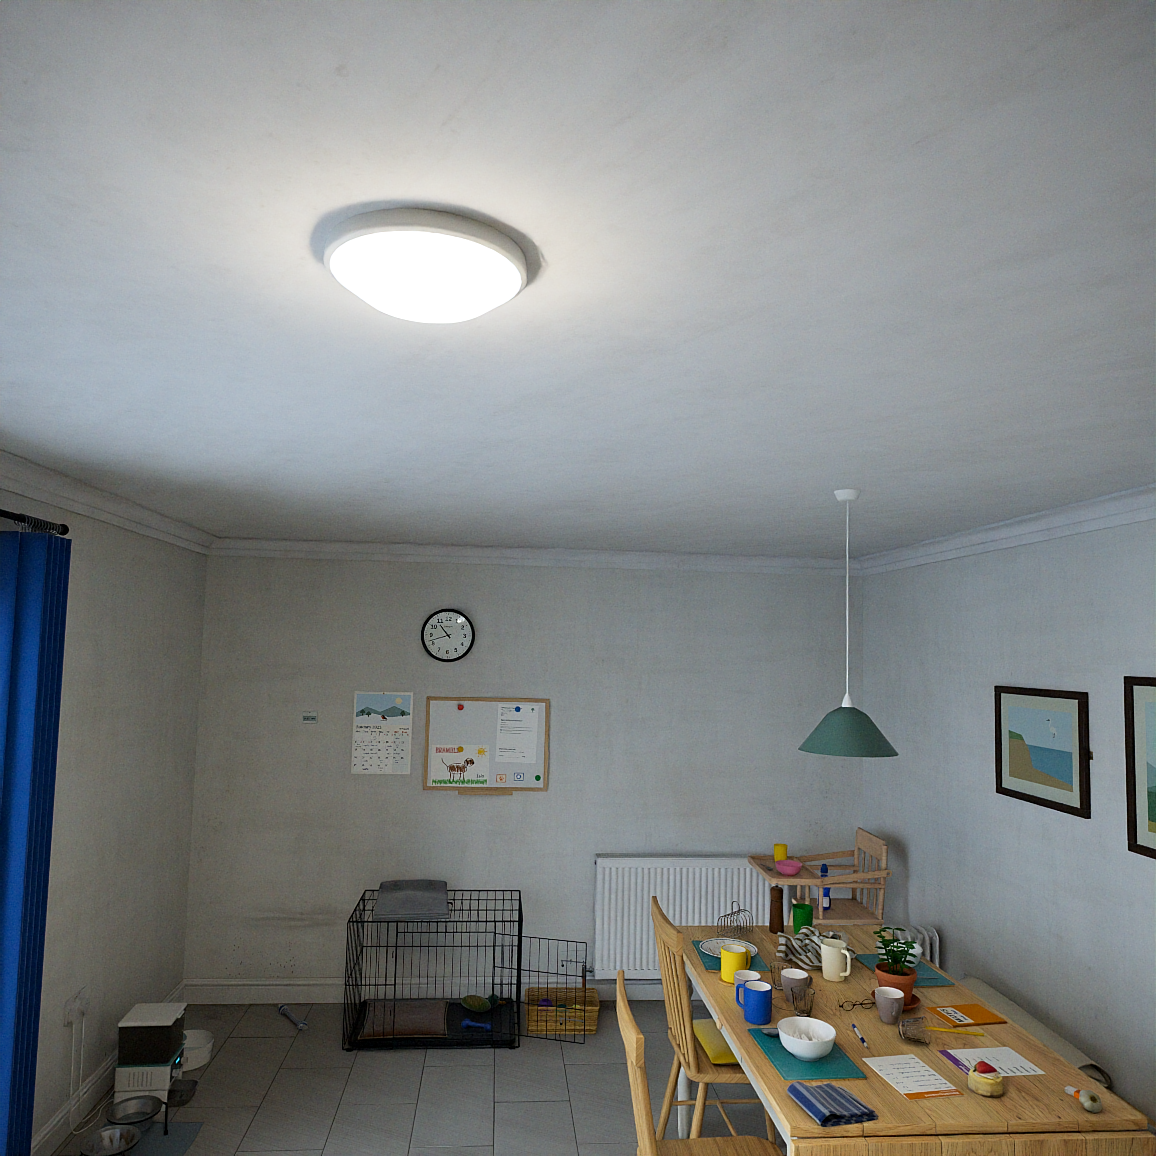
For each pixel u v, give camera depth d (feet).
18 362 5.473
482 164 3.103
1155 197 3.212
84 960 10.587
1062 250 3.644
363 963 14.281
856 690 15.330
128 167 3.179
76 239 3.764
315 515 11.692
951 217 3.394
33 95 2.770
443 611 14.692
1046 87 2.612
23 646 8.362
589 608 15.035
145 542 12.019
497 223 3.531
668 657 15.089
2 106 2.832
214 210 3.481
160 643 12.664
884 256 3.738
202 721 14.349
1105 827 9.169
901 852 13.716
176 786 13.478
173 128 2.930
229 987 14.029
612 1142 10.349
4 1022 8.113
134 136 2.982
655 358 5.108
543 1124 10.707
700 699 15.082
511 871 14.592
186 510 11.526
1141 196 3.208
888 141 2.905
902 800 13.736
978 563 11.761
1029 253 3.678
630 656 15.033
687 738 15.012
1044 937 10.120
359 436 7.198
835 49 2.471
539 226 3.547
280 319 4.637
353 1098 11.206
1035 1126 6.448
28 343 5.114
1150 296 4.078
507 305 4.373
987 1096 6.778
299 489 9.746
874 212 3.370
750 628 15.250
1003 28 2.372
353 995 13.337
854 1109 6.462
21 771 8.286
